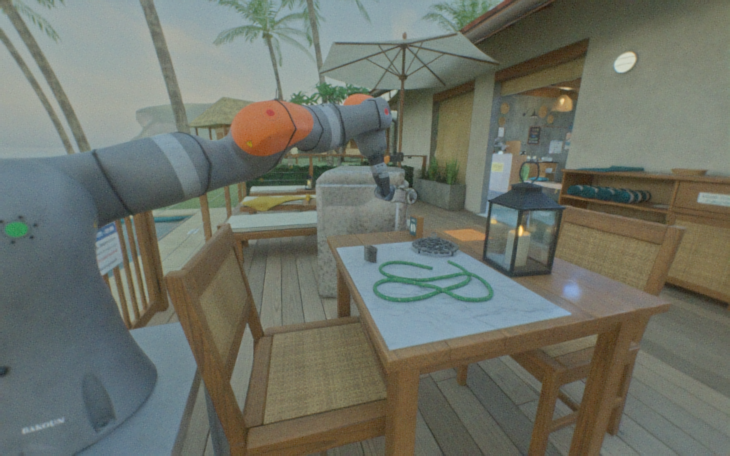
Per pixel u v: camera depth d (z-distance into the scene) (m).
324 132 0.744
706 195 2.060
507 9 2.980
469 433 1.110
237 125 0.604
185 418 0.509
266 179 6.186
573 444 0.851
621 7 2.887
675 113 2.542
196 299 0.551
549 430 0.916
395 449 0.579
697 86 2.400
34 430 0.402
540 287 0.744
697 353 1.577
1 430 0.392
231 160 0.636
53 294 0.391
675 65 2.524
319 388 0.775
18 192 0.358
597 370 0.772
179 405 0.508
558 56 3.546
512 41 4.226
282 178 6.274
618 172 2.570
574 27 3.348
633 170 2.763
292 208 4.069
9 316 0.369
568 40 3.424
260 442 0.627
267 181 6.203
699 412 1.213
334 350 0.924
